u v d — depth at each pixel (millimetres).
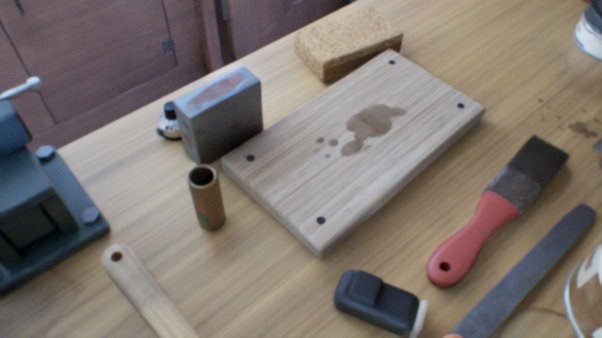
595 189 454
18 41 1282
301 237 398
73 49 1401
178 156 463
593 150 485
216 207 391
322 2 1905
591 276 351
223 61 1842
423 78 514
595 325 346
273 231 415
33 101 1418
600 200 447
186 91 519
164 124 465
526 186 433
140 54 1568
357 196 416
